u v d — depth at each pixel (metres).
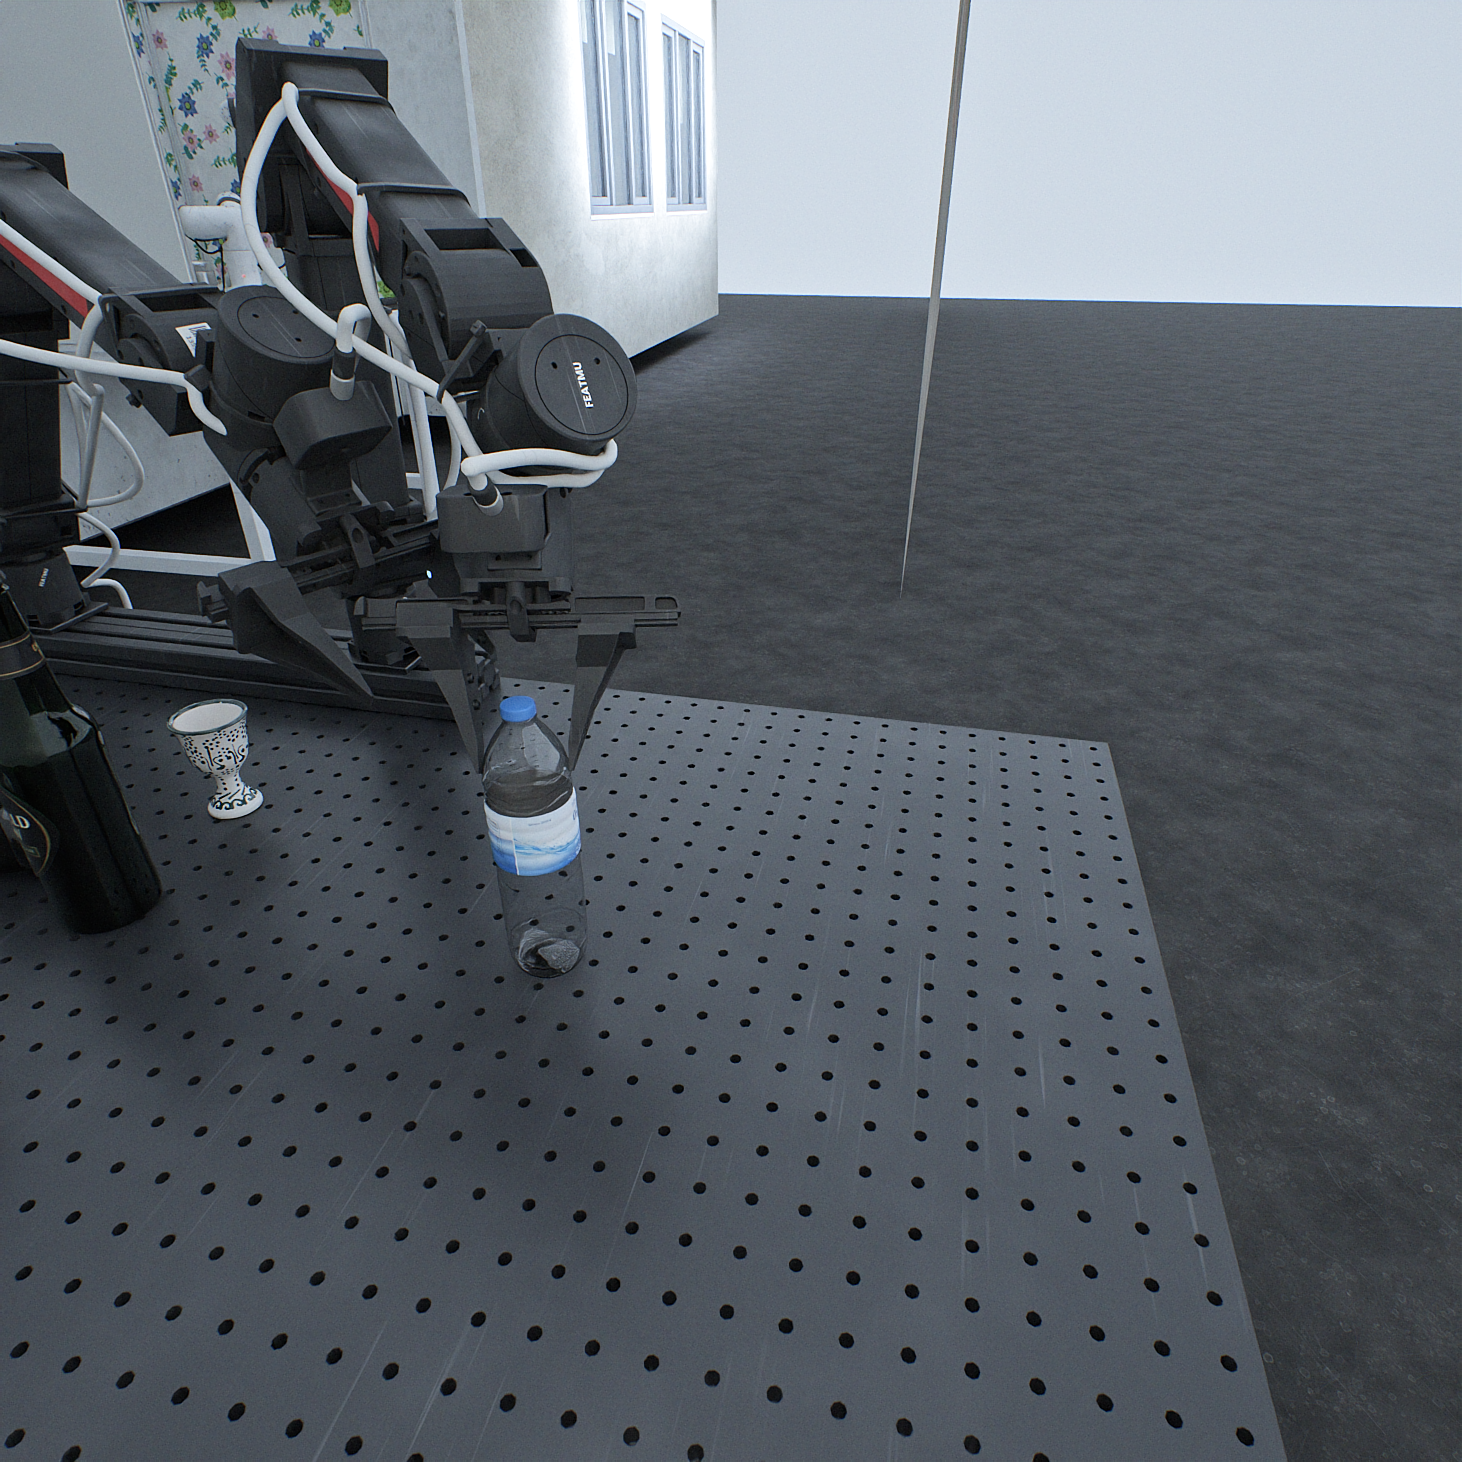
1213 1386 0.365
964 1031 0.520
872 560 3.511
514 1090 0.485
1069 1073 0.495
